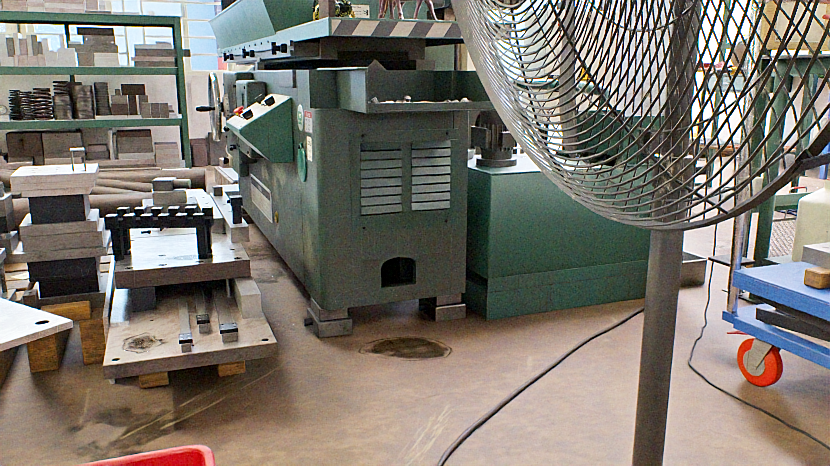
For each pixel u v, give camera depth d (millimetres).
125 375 1516
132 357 1536
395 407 1653
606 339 2079
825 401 1691
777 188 608
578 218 2279
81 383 1778
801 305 1572
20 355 1953
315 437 1516
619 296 2416
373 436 1521
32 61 4807
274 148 2233
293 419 1595
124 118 5098
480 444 1489
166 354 1553
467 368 1872
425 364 1897
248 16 3011
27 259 1851
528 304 2278
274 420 1590
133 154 5189
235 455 1445
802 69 2177
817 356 1554
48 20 4779
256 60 3269
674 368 1876
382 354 1962
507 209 2169
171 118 5215
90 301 1948
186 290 2008
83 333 1865
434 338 2083
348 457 1438
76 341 2054
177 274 1851
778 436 1527
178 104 5648
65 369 1861
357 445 1484
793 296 1590
